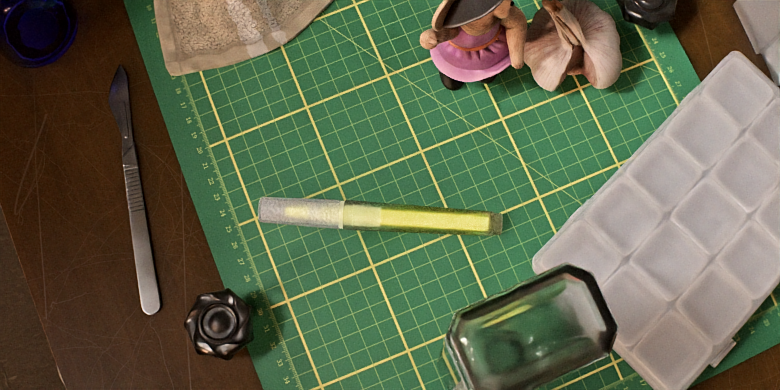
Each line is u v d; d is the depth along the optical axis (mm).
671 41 533
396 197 514
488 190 513
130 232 516
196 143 526
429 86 530
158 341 500
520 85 529
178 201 520
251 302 501
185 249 513
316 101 530
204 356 497
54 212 520
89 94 539
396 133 524
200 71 537
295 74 535
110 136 531
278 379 490
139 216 515
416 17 542
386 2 545
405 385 487
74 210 520
